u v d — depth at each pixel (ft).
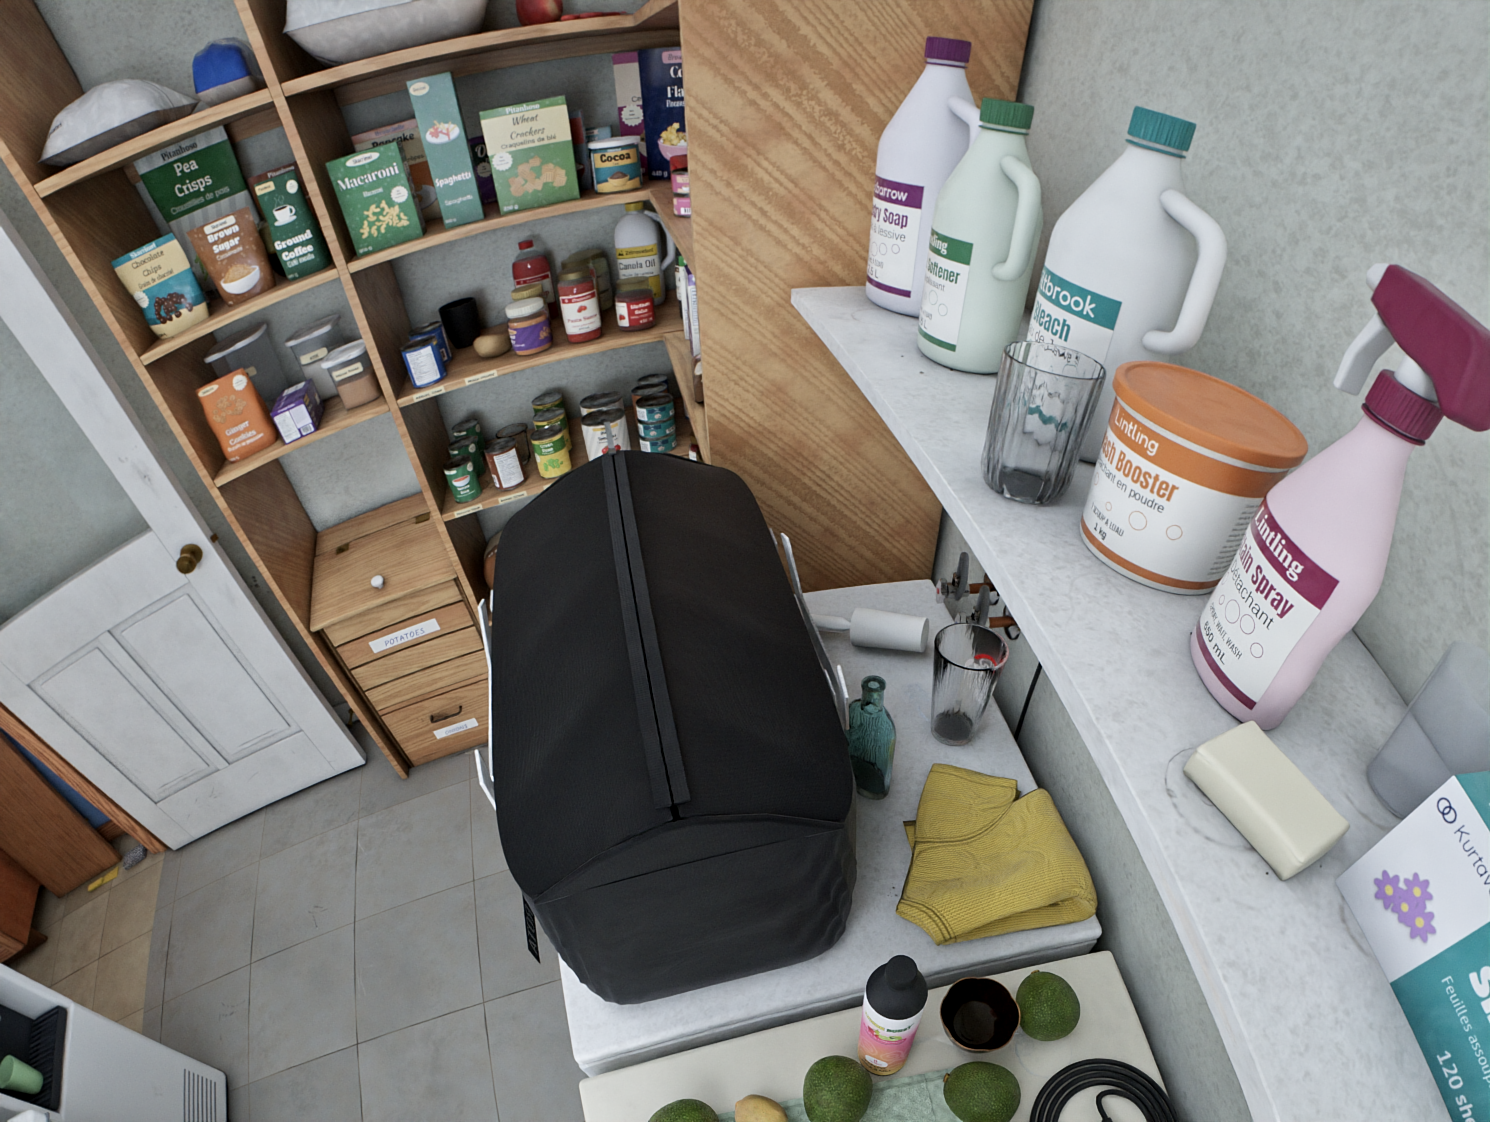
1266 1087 0.977
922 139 0.957
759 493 2.639
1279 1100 0.973
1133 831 1.118
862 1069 2.301
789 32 0.731
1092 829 2.824
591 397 3.768
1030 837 2.647
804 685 1.890
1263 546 0.881
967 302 1.232
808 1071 2.308
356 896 5.818
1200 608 1.233
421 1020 5.606
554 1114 5.540
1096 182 0.735
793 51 0.792
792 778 1.757
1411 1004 1.014
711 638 1.800
